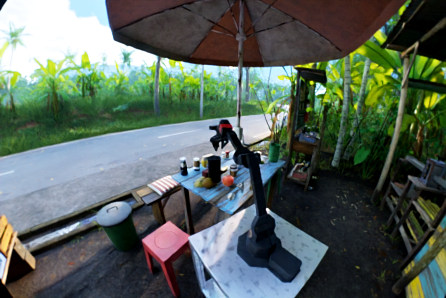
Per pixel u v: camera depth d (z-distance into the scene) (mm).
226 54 1754
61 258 753
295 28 1111
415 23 663
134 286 766
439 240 378
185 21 1075
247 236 564
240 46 1027
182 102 12605
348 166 2771
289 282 400
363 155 2204
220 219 1459
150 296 724
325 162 3112
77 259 812
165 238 852
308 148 2015
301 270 441
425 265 408
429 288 292
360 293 645
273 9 983
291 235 622
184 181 1092
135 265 940
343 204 1755
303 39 1208
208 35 1416
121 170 2468
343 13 632
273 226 529
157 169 2631
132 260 978
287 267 421
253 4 990
